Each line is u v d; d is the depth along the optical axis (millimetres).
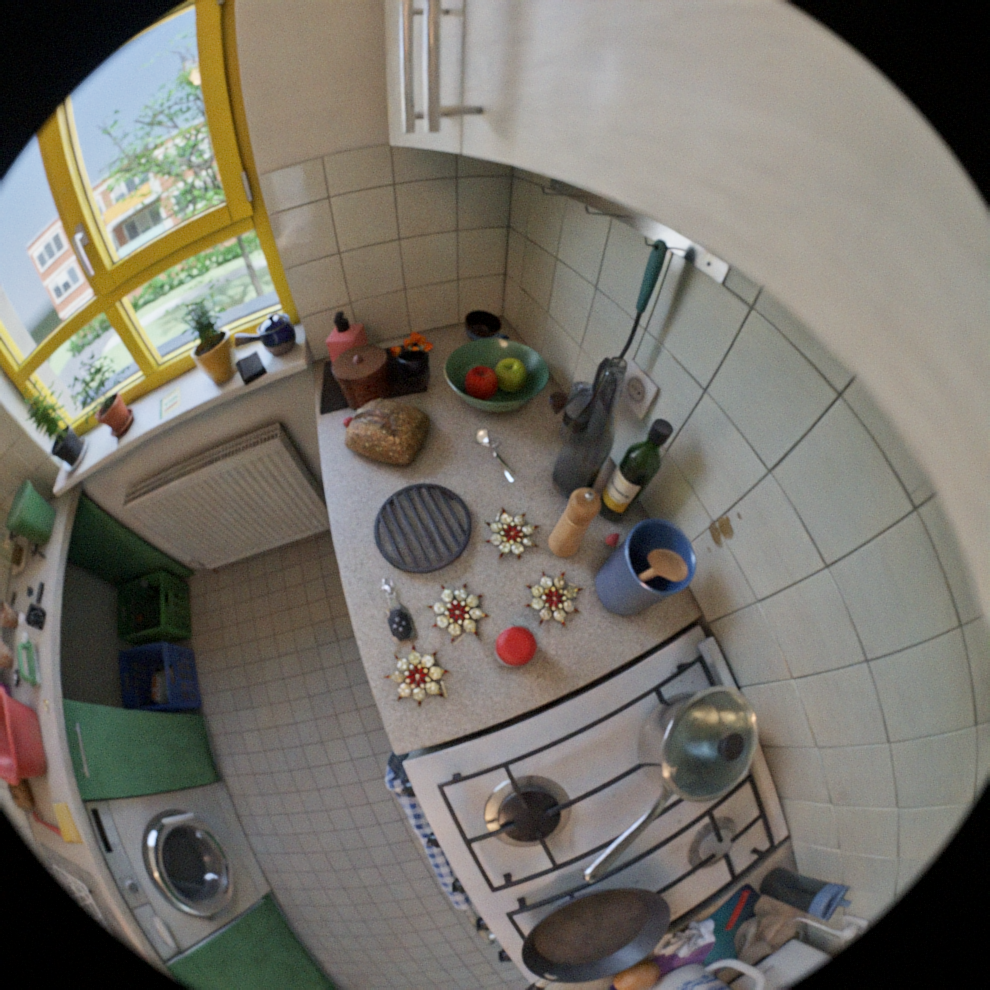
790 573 357
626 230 433
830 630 290
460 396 742
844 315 53
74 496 643
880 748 166
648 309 477
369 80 325
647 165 88
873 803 134
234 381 733
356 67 286
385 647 531
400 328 928
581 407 661
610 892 276
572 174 128
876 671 207
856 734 216
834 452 261
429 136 259
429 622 557
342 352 769
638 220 397
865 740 197
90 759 327
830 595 291
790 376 291
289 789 963
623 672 526
